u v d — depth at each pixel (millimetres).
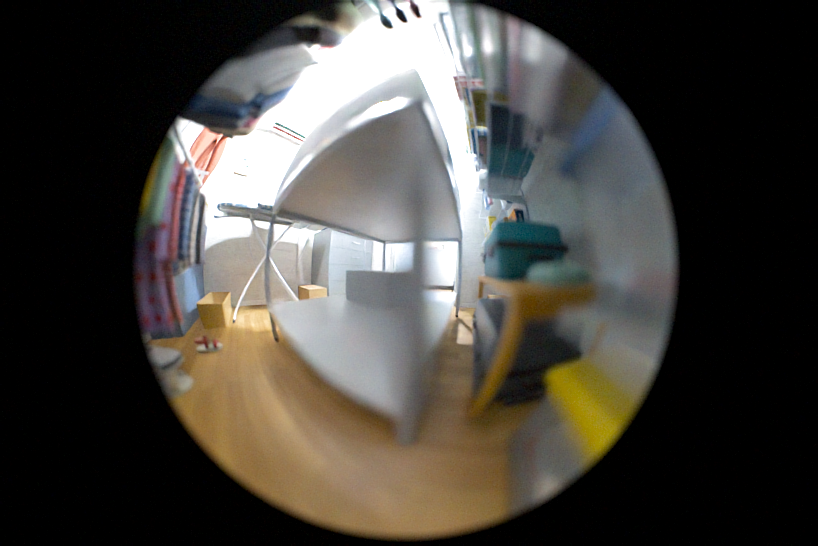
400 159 305
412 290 115
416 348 112
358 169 339
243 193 452
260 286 827
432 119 152
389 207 658
